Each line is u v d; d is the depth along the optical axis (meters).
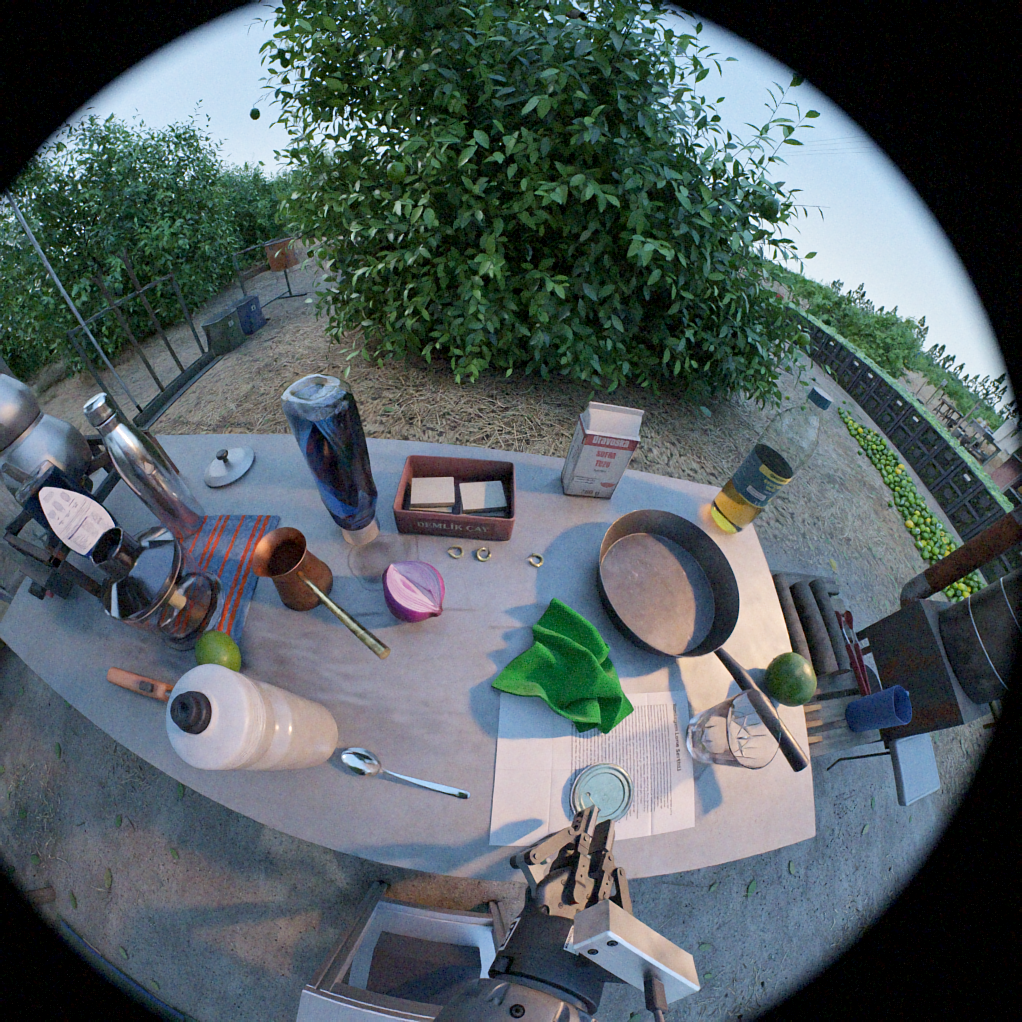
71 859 0.464
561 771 0.294
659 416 1.941
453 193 1.087
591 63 0.480
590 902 0.155
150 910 0.458
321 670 0.356
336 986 0.236
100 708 0.285
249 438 0.603
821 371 3.434
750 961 0.372
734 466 1.721
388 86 0.842
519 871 0.233
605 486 0.487
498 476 0.509
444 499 0.469
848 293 46.788
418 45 0.714
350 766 0.290
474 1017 0.070
